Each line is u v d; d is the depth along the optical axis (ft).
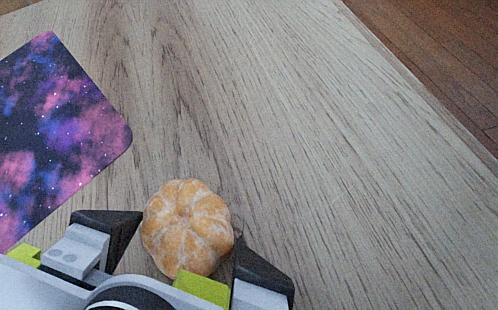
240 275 0.471
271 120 0.843
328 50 0.935
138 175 0.855
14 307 0.446
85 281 0.450
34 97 1.192
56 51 1.346
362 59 0.881
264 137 0.818
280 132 0.814
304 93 0.866
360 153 0.724
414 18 3.742
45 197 0.893
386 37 3.688
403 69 0.826
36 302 0.437
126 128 0.966
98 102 1.074
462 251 0.567
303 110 0.835
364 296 0.567
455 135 0.690
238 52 1.036
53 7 1.618
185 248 0.592
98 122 1.016
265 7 1.138
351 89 0.833
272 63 0.965
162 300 0.382
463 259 0.560
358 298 0.567
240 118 0.875
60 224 0.831
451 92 3.065
